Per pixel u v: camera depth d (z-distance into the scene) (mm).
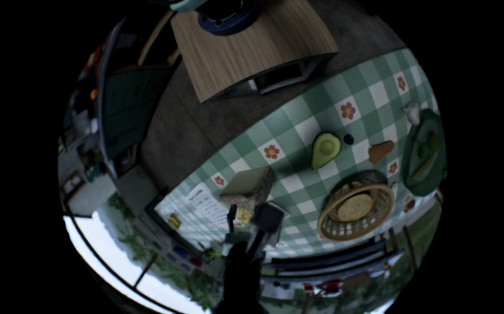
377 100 181
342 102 227
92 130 508
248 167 407
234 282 89
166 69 820
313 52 191
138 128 1254
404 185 224
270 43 208
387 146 212
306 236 514
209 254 981
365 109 209
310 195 390
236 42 223
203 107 1139
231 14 142
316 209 413
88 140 694
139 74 585
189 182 556
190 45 242
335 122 259
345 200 328
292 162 352
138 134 1372
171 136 1475
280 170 377
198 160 1528
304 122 287
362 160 274
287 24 164
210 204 589
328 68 655
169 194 717
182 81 1034
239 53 240
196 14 167
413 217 795
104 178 1719
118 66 347
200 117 1207
